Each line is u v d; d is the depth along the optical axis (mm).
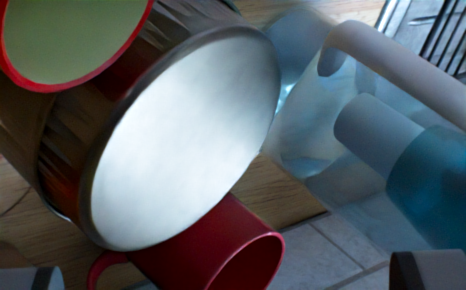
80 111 460
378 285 866
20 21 448
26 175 504
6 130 496
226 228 636
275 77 529
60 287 103
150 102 462
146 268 659
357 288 851
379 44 585
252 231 637
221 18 483
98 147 456
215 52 476
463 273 96
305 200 897
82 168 461
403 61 574
